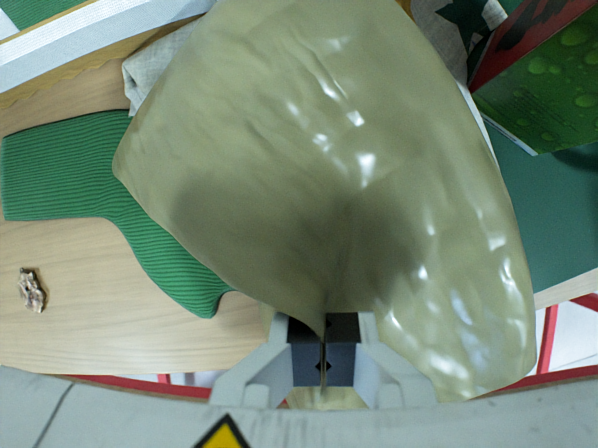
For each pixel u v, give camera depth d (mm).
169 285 252
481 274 146
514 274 144
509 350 152
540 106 170
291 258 118
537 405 64
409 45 137
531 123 193
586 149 230
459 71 211
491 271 145
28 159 254
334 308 136
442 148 141
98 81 252
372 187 150
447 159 141
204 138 134
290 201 127
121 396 74
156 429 66
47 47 177
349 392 137
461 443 60
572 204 233
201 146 134
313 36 136
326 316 117
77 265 259
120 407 70
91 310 260
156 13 185
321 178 138
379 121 145
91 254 258
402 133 144
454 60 212
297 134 136
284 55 134
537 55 134
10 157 254
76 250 259
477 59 233
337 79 141
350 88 142
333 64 139
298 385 111
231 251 120
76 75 253
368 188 150
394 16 136
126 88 239
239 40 136
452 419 65
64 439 60
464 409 68
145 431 65
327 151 142
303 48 136
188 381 1175
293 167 133
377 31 137
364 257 150
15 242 263
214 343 255
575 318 1084
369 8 136
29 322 266
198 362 256
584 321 1082
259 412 72
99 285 259
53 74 231
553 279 236
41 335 265
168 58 220
